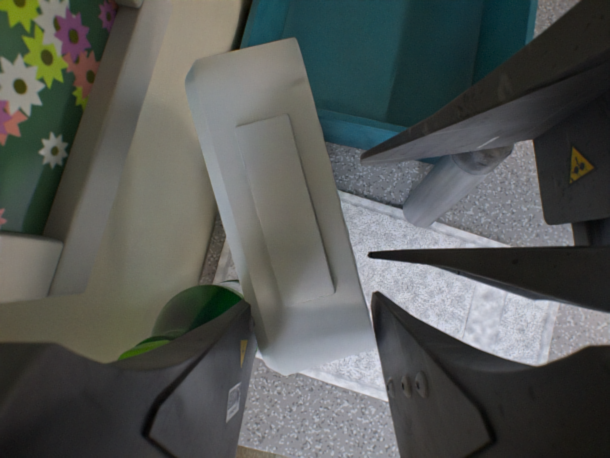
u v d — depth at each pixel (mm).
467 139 138
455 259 116
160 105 205
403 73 389
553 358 348
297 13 398
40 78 111
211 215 356
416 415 91
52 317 152
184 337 90
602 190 113
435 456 78
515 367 63
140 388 54
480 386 58
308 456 332
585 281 88
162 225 244
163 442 61
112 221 182
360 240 359
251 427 335
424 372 83
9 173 107
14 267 105
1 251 99
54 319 154
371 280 353
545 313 351
